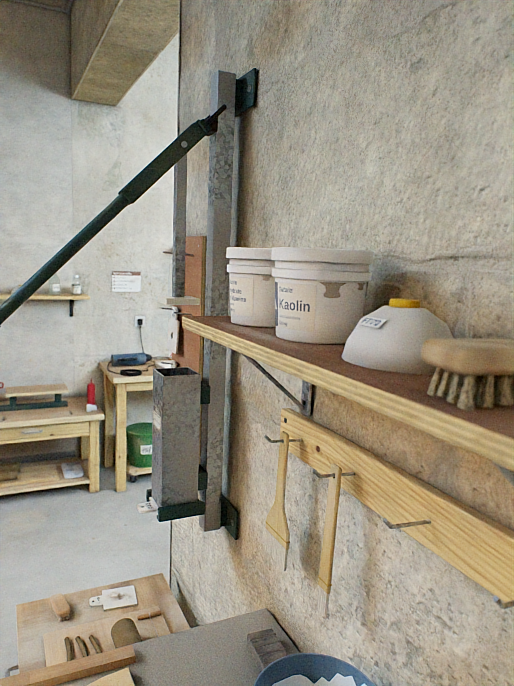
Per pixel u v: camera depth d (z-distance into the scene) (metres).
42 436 3.378
